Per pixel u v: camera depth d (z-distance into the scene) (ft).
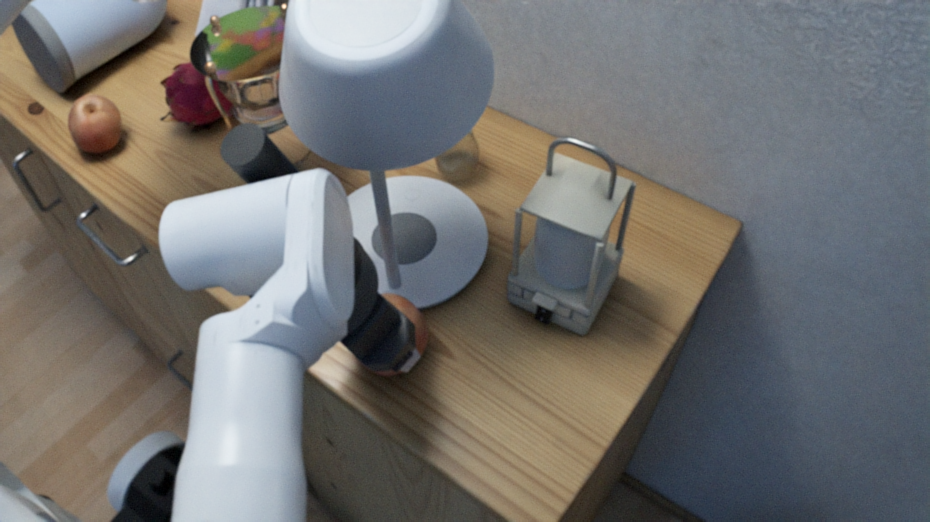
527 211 2.128
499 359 2.320
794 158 2.265
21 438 5.251
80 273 5.754
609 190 2.035
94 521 4.713
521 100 3.073
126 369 5.639
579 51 2.685
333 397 2.369
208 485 1.137
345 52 1.802
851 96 1.993
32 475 5.011
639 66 2.525
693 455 3.738
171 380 5.523
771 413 3.072
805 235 2.403
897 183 2.027
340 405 2.504
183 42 3.921
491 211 2.787
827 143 2.142
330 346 1.449
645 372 2.201
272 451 1.195
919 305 2.191
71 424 5.311
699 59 2.325
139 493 4.191
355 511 3.745
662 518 4.249
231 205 1.545
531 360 2.300
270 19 2.737
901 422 2.520
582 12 2.566
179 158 3.240
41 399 5.500
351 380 2.337
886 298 2.280
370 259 1.881
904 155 1.961
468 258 2.575
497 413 2.181
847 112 2.031
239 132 1.651
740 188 2.504
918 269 2.124
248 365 1.290
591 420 2.114
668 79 2.466
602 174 2.092
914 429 2.488
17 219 7.054
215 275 1.557
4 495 0.906
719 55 2.260
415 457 2.156
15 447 5.196
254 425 1.217
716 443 3.518
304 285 1.346
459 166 2.984
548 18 2.697
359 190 2.884
